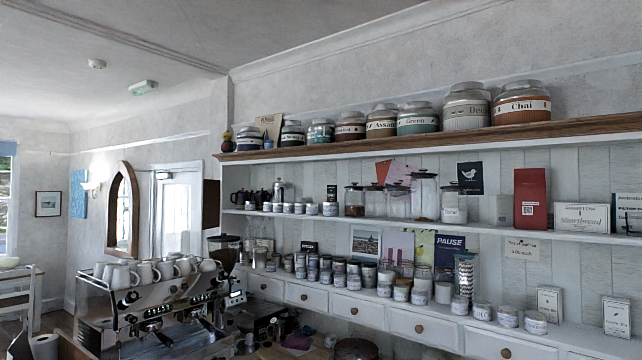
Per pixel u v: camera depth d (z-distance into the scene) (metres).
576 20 1.470
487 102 1.485
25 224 4.993
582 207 1.298
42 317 4.972
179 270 1.714
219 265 1.953
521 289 1.548
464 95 1.482
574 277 1.435
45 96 3.723
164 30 2.127
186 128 3.354
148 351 1.680
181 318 1.803
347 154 1.834
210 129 2.984
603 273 1.380
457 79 1.761
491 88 1.659
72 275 5.183
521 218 1.379
